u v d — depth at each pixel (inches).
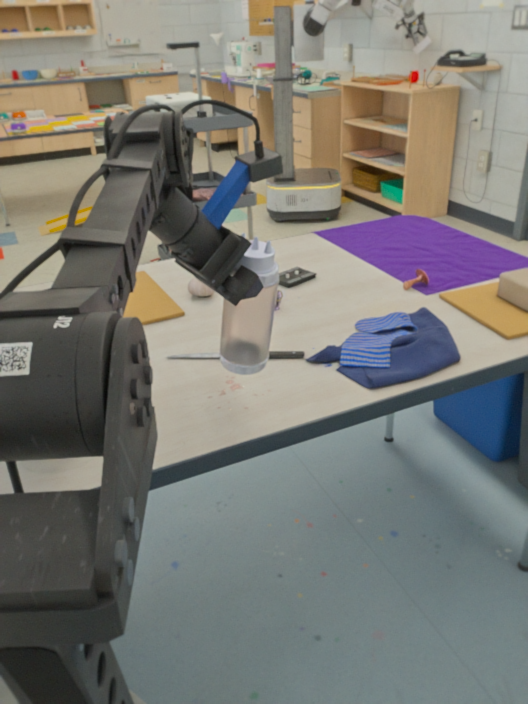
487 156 139.06
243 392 36.09
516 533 61.38
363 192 168.31
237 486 69.36
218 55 269.83
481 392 69.01
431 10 146.54
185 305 47.58
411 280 48.18
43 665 9.53
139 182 18.33
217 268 27.43
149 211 18.82
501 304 44.45
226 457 31.62
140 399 11.19
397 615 53.62
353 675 48.92
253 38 238.69
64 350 10.03
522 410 63.76
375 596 55.47
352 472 70.64
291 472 71.10
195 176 125.17
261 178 27.31
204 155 242.72
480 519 63.28
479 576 56.93
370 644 51.26
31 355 10.00
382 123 159.20
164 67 250.47
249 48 213.71
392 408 35.29
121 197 17.34
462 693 47.25
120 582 8.83
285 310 45.97
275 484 69.39
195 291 48.09
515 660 49.45
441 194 153.97
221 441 31.97
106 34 247.06
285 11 137.56
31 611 8.43
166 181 25.07
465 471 69.95
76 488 29.19
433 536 61.50
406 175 147.07
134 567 9.90
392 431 74.78
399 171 149.92
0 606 8.44
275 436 32.42
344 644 51.36
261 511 65.67
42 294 12.01
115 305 13.62
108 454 9.28
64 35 233.72
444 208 156.31
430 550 59.92
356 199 172.65
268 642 51.83
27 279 129.99
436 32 146.73
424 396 36.00
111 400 9.71
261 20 226.20
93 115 182.92
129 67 255.61
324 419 33.41
